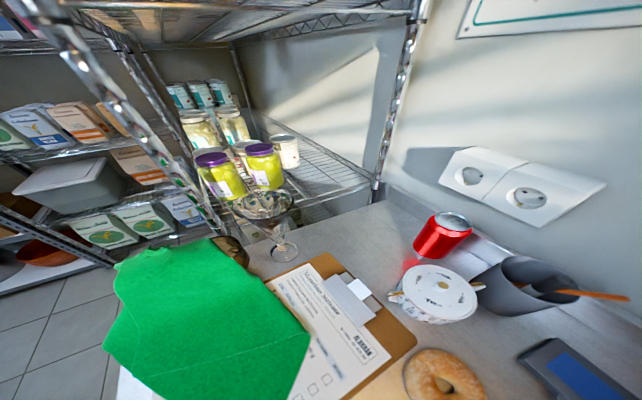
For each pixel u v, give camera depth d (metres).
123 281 0.266
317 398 0.246
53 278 1.253
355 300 0.332
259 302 0.339
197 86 0.870
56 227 1.439
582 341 0.284
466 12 0.267
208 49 1.105
